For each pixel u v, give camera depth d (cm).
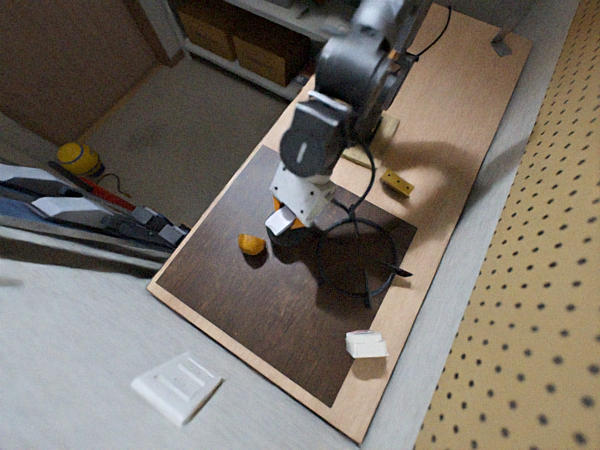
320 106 24.2
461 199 51.2
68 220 36.1
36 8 113.6
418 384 34.7
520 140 45.7
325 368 41.0
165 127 159.7
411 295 45.1
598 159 25.4
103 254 52.8
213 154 153.2
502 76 62.0
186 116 162.5
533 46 67.2
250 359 41.8
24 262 30.9
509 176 42.5
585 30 42.4
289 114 58.1
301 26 109.4
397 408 36.0
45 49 123.4
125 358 25.5
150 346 30.5
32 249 35.4
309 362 41.3
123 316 33.4
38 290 27.3
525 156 38.5
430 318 41.0
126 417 19.1
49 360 19.7
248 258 46.9
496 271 30.4
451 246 48.1
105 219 40.9
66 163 129.6
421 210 50.4
